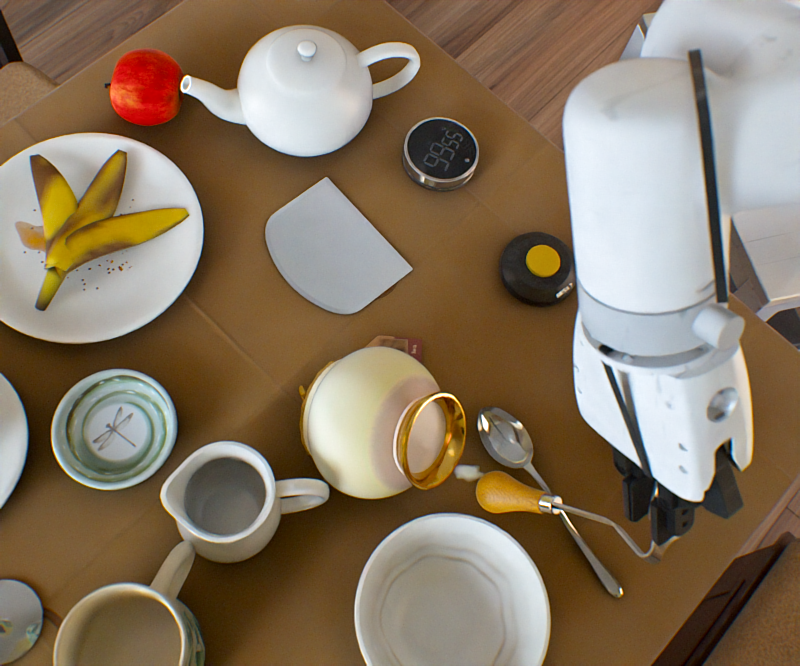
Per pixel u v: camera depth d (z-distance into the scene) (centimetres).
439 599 74.0
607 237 45.1
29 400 78.3
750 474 81.4
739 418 51.5
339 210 87.8
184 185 85.3
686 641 120.3
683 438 51.0
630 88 43.1
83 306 80.8
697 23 47.4
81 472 74.6
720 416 51.3
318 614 73.6
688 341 48.0
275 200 87.9
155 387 77.3
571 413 82.1
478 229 88.6
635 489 60.7
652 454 54.3
